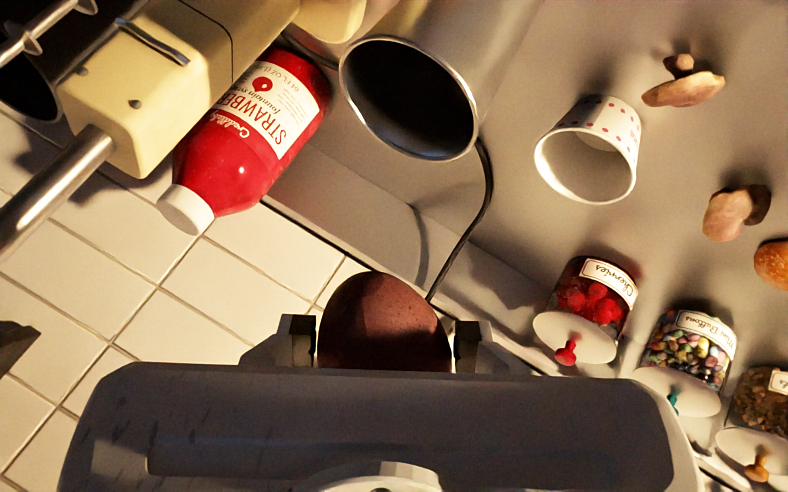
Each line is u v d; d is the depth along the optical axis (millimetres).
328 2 582
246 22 520
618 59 523
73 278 742
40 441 668
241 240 802
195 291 765
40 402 683
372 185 831
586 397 235
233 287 776
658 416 224
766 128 505
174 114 494
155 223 788
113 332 727
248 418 220
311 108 706
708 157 552
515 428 221
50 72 648
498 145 667
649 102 488
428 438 215
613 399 234
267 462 207
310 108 705
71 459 203
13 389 683
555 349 734
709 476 798
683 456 206
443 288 792
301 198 803
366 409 226
